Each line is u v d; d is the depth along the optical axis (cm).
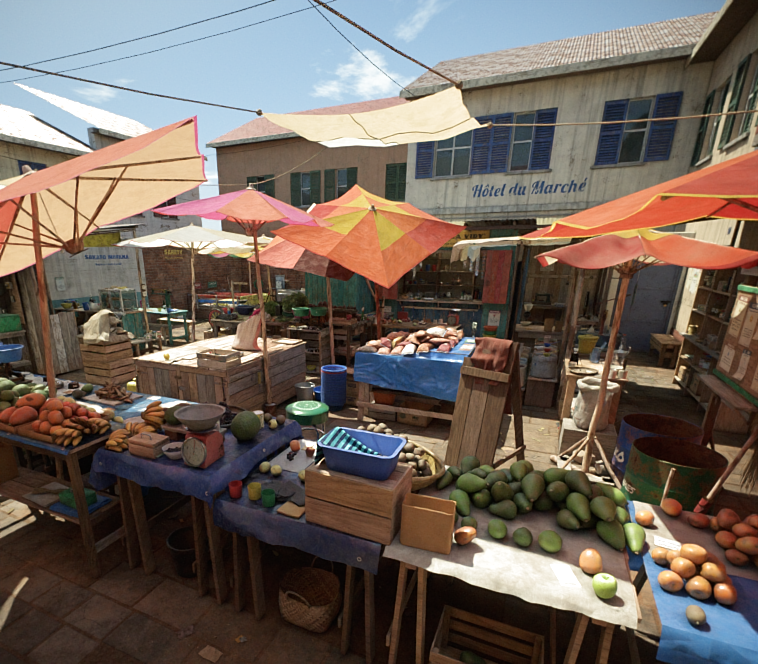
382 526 192.2
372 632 221.2
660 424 395.2
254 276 1632.9
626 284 350.9
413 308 1058.9
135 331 891.9
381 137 224.6
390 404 552.5
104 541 288.2
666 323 878.8
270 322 788.8
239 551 244.8
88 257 1096.9
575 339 687.7
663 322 882.0
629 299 895.8
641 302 888.7
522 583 171.6
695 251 297.6
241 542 245.0
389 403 552.1
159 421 274.0
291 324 801.9
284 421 297.0
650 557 186.0
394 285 1049.4
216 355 485.1
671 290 861.6
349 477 196.2
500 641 220.2
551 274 1098.6
